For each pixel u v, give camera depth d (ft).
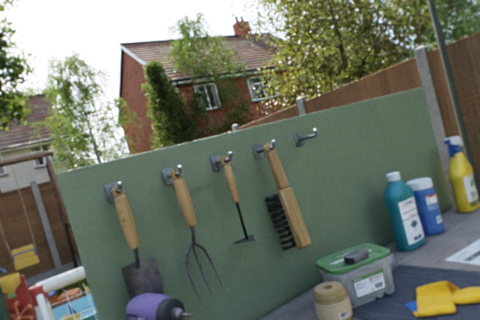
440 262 3.321
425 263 3.386
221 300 3.034
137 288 2.591
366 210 4.031
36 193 22.874
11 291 8.445
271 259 3.328
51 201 23.391
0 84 28.318
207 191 3.069
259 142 3.391
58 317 9.513
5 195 22.156
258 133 3.395
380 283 2.953
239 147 3.274
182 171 2.973
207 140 3.117
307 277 3.519
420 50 12.796
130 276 2.566
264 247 3.303
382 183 4.213
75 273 5.507
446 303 2.554
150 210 2.807
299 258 3.492
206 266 2.996
